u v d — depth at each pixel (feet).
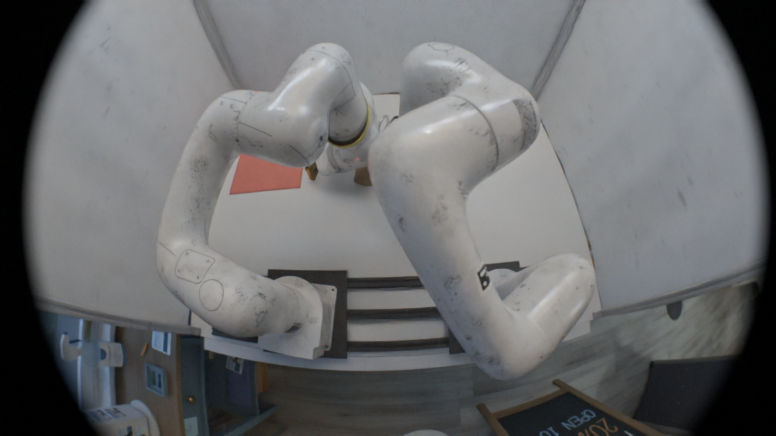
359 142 1.239
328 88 0.767
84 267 0.564
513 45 1.903
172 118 1.306
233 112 0.712
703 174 0.649
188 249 0.696
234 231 1.766
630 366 3.390
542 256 1.724
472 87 0.601
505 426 2.618
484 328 0.525
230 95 0.742
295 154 0.738
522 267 1.621
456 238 0.498
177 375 1.425
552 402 2.850
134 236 0.982
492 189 1.983
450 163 0.504
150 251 1.117
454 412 3.395
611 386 3.258
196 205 0.772
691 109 0.657
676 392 1.954
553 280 0.681
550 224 1.848
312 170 1.892
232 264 0.741
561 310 0.612
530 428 2.380
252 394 2.837
